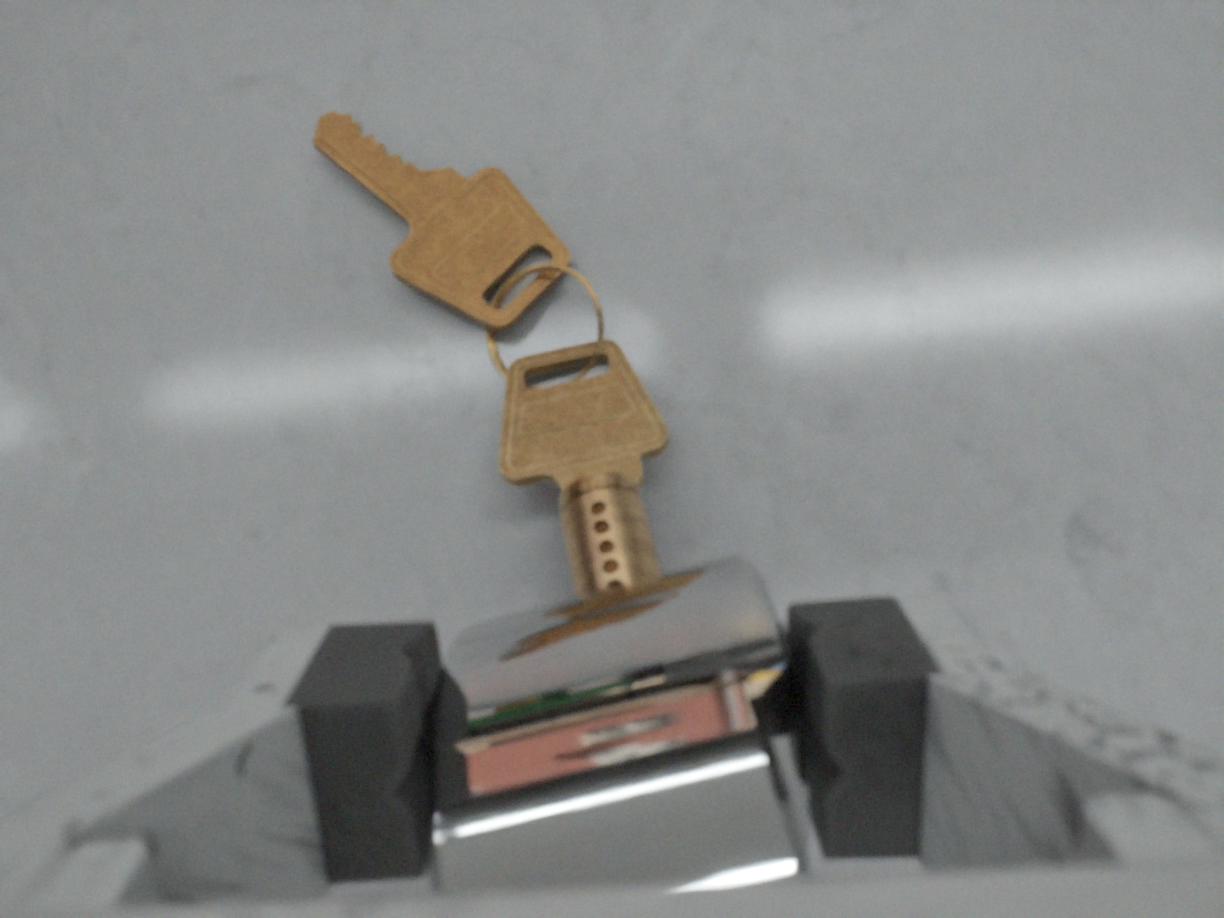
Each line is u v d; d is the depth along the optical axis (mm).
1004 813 72
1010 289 151
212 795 70
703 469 151
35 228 171
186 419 162
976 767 73
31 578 159
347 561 154
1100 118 154
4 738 155
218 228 168
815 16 163
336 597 153
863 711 77
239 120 171
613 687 85
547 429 144
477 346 158
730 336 154
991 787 72
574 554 129
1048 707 70
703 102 162
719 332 155
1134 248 150
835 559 146
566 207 161
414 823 81
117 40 177
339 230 165
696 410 153
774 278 155
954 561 144
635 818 76
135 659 155
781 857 73
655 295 157
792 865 72
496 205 159
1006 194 154
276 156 169
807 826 133
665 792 77
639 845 75
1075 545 143
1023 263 151
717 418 152
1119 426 145
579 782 79
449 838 78
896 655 79
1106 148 153
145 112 173
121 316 166
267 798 75
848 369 151
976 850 75
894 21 161
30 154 174
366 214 165
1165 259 149
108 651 156
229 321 164
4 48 179
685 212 159
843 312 153
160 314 166
